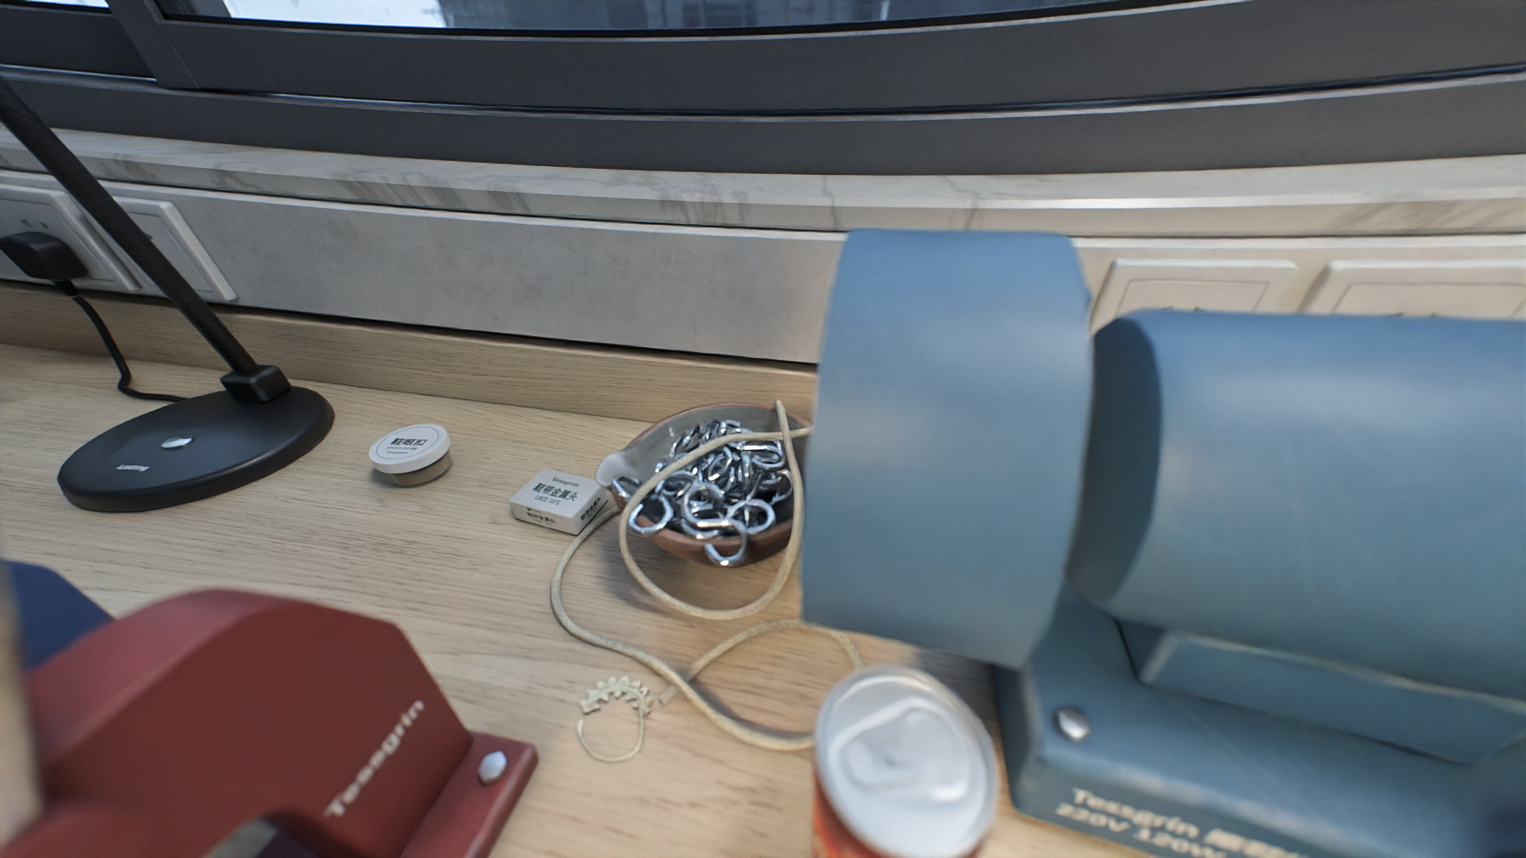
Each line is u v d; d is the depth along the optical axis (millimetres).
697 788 278
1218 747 233
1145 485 186
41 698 156
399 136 527
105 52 609
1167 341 196
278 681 188
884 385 171
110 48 606
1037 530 162
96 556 421
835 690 189
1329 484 170
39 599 262
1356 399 174
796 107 442
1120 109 391
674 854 258
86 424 554
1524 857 211
